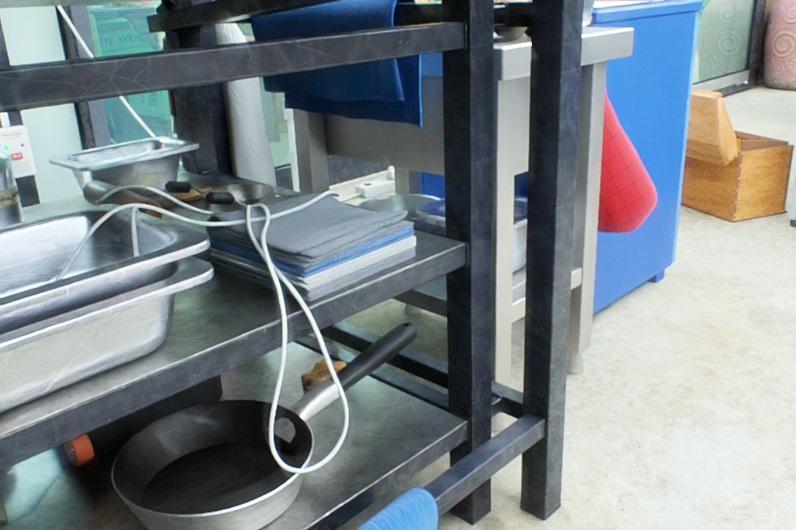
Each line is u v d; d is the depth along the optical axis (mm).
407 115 954
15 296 474
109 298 526
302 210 788
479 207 797
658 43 1378
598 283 1416
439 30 702
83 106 1879
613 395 1210
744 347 1345
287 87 1042
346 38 623
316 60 605
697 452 1059
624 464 1040
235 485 781
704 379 1246
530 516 947
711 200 2062
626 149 1192
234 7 950
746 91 4099
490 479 940
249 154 1217
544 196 798
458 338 857
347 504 758
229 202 834
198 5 1003
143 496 769
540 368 870
